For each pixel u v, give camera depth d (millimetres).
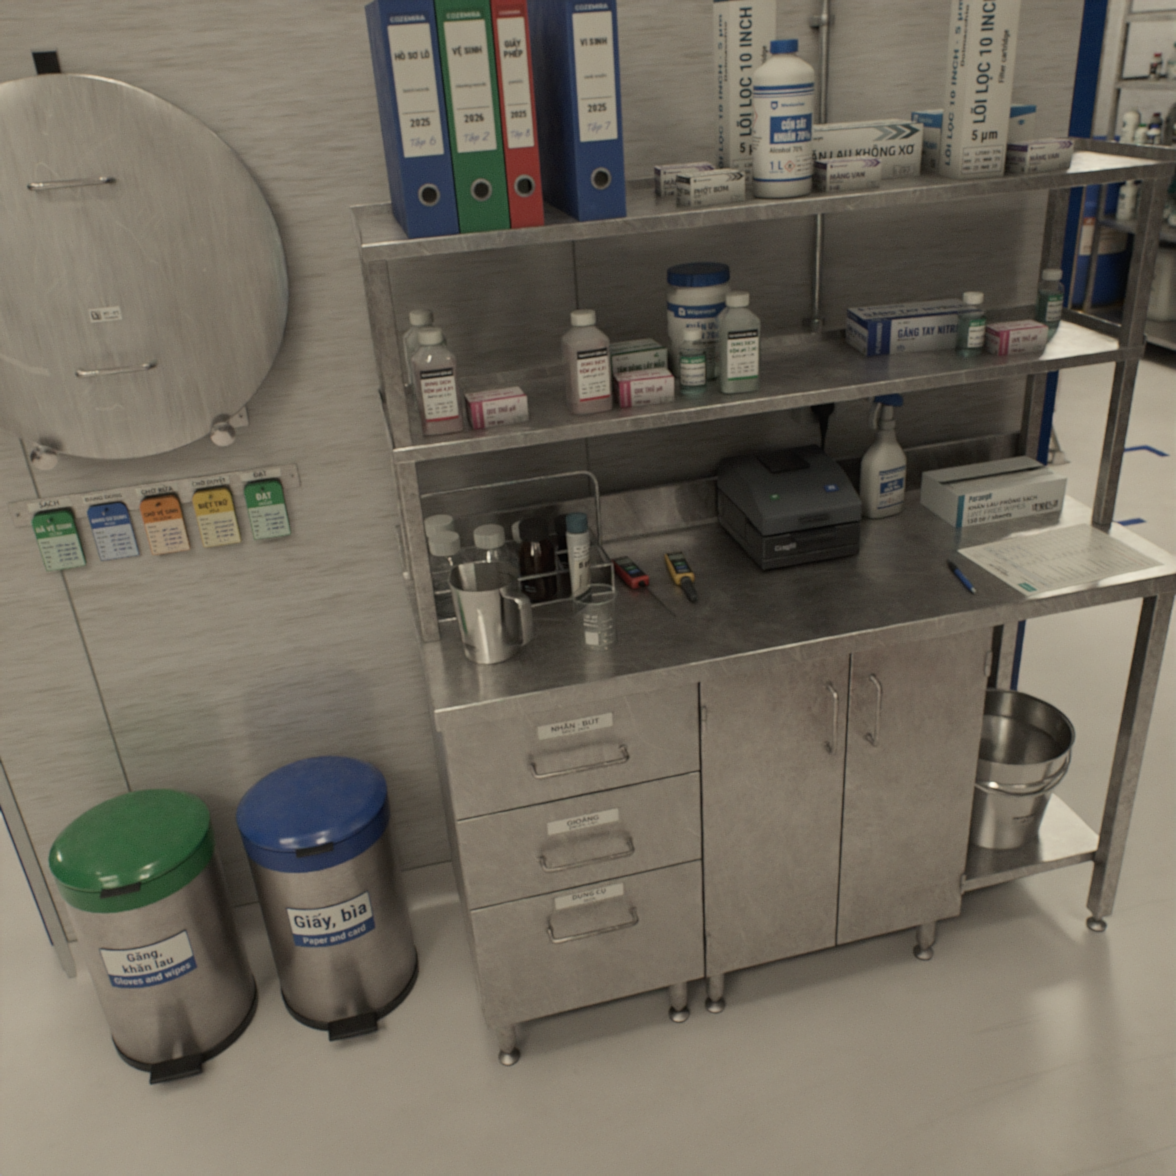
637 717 1864
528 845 1924
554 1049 2228
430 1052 2240
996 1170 1938
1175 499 4452
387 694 2378
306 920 2164
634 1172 1977
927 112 1949
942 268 2274
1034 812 2332
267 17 1790
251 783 2388
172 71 1790
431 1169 2007
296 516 2159
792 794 2025
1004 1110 2043
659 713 1872
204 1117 2135
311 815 2132
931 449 2364
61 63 1748
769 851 2071
